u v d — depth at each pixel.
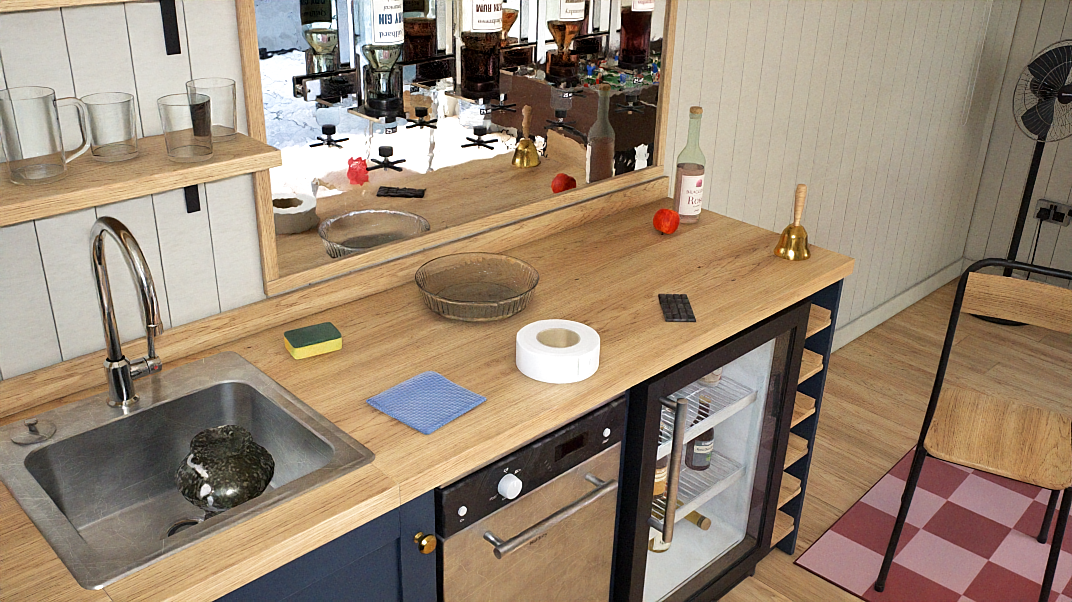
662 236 2.427
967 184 4.337
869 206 3.687
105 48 1.523
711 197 2.892
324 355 1.813
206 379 1.714
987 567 2.697
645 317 2.003
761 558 2.534
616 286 2.140
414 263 2.117
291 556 1.348
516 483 1.658
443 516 1.588
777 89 2.954
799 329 2.245
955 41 3.752
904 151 3.748
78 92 1.516
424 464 1.505
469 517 1.633
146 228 1.671
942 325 4.116
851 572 2.663
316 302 1.963
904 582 2.632
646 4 2.185
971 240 4.544
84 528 1.596
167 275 1.728
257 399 1.699
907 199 3.919
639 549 2.049
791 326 2.211
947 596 2.586
